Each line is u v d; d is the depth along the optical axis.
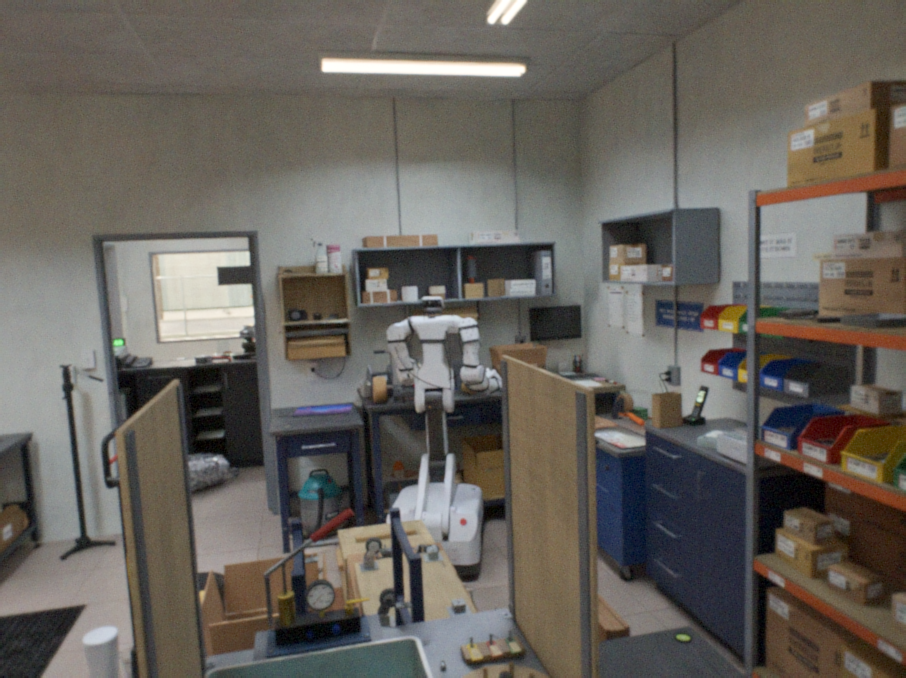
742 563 2.764
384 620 2.384
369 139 4.830
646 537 3.547
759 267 2.521
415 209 4.955
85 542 4.426
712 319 3.340
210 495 5.449
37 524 4.514
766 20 3.136
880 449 2.197
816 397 2.962
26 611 3.638
